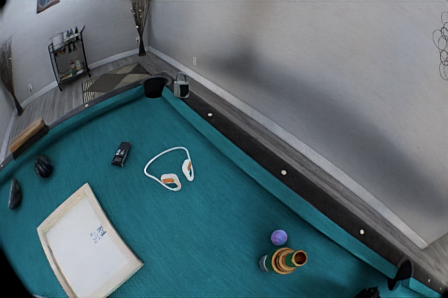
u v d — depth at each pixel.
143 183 0.362
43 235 0.130
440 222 0.486
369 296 0.141
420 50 0.491
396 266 0.190
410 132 0.750
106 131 0.449
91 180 0.318
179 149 0.463
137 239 0.260
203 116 0.524
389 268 0.194
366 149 1.085
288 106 1.479
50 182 0.251
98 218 0.245
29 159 0.247
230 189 0.401
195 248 0.279
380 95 0.860
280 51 1.282
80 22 1.512
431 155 0.621
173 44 2.321
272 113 1.644
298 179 0.406
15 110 0.911
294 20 1.062
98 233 0.231
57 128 0.349
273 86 1.495
